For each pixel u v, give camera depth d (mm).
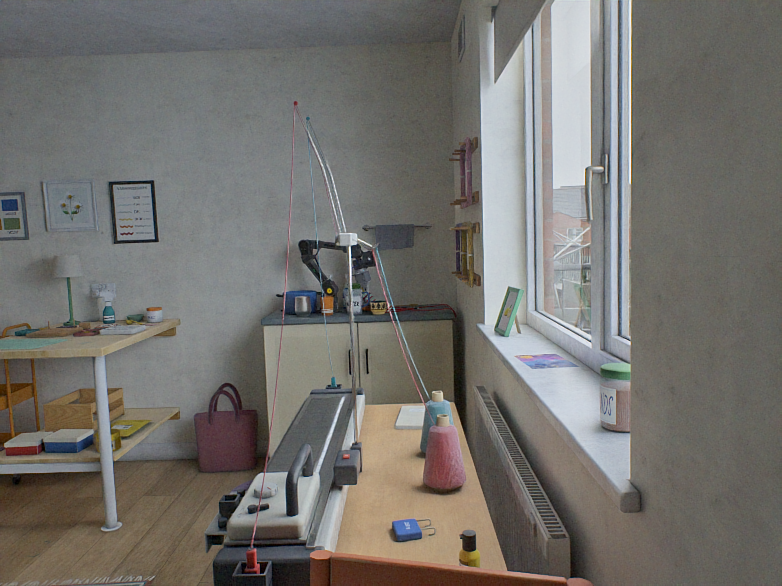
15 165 3527
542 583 789
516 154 2300
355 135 3482
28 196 3542
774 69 506
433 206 3511
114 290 3575
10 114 3501
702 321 642
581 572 1130
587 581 792
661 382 750
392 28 3180
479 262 2473
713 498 631
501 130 2292
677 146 687
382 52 3438
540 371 1548
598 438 1040
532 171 2260
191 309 3588
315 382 3166
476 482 1430
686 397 684
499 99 2282
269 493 1113
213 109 3481
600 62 1415
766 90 518
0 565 2499
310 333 3144
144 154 3510
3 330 3291
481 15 2256
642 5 771
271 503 1089
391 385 3161
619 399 1056
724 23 581
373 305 3149
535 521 1166
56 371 3634
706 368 637
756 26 530
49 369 3634
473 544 1003
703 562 656
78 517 2917
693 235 656
